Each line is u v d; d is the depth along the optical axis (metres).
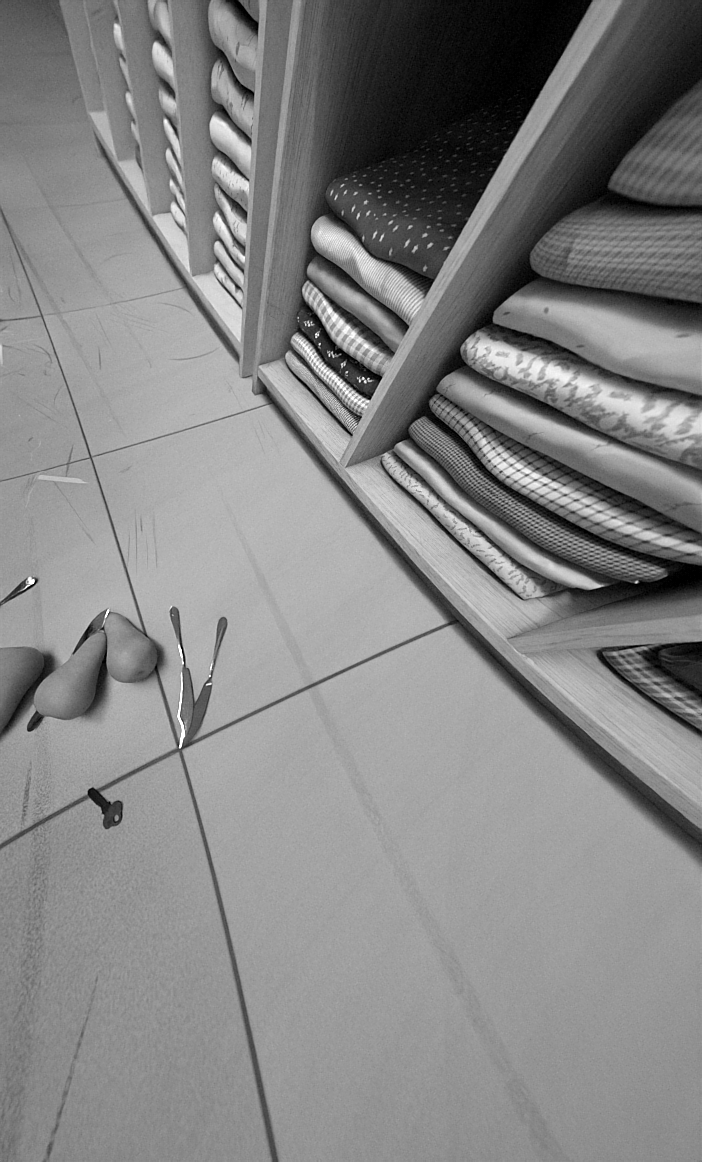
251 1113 0.256
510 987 0.277
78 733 0.355
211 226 0.712
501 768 0.332
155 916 0.289
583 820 0.318
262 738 0.346
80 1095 0.262
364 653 0.387
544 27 0.450
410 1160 0.252
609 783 0.330
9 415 0.636
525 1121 0.259
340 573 0.443
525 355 0.286
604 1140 0.259
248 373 0.676
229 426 0.606
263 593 0.431
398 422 0.414
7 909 0.298
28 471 0.562
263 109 0.430
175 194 0.817
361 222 0.385
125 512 0.510
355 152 0.438
